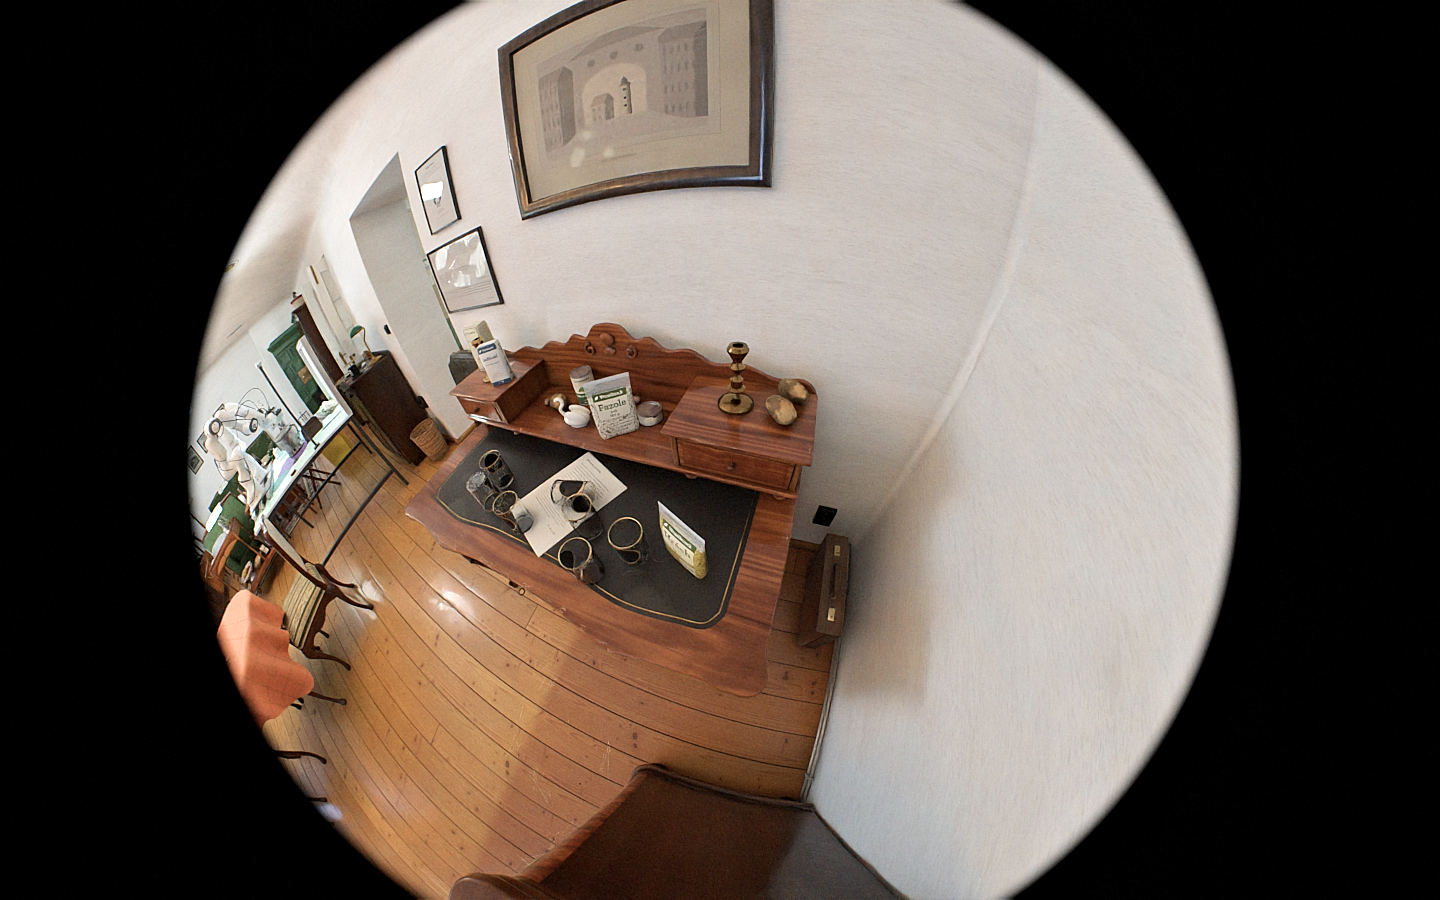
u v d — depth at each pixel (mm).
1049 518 288
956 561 530
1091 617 159
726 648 515
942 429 725
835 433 918
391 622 1018
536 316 906
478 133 388
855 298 604
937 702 397
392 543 1374
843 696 848
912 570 728
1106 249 126
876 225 463
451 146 405
